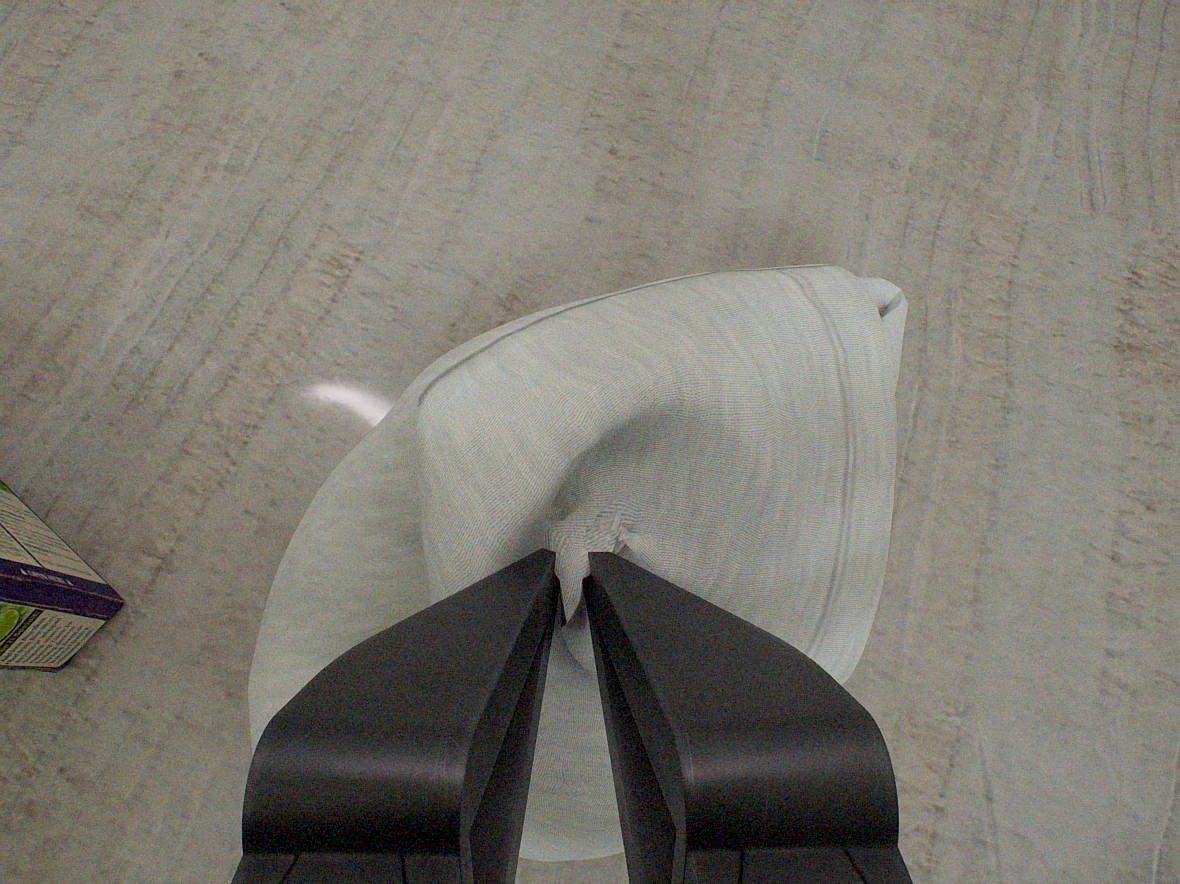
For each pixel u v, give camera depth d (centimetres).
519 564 12.7
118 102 28.0
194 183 27.1
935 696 23.1
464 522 12.5
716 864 6.6
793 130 29.7
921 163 29.6
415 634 9.4
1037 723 23.1
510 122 28.9
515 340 14.4
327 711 7.3
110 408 24.2
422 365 25.5
